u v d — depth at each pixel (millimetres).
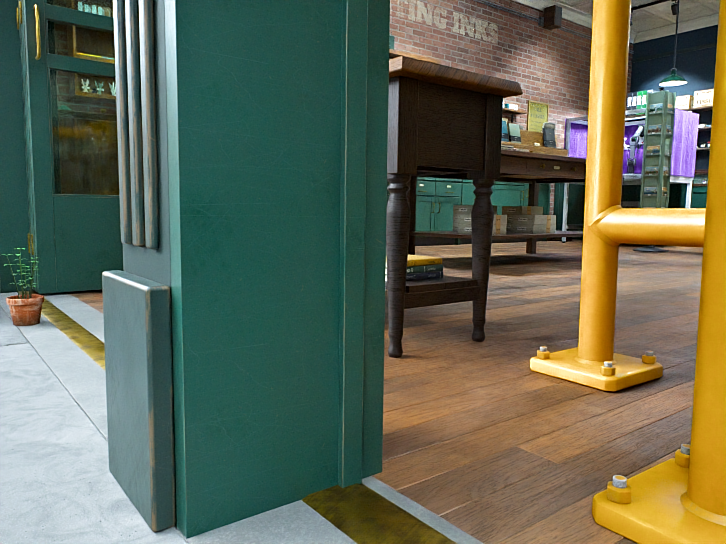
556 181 5154
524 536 700
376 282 824
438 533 700
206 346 677
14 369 1385
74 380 1301
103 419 1065
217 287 678
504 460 911
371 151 797
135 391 716
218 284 679
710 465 683
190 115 640
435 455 927
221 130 664
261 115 692
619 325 2012
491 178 1669
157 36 669
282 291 732
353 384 801
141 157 732
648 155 5843
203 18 639
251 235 699
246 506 729
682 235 1182
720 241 660
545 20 7998
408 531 699
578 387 1296
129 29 713
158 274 713
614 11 1280
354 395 803
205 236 664
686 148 6673
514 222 4508
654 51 9268
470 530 711
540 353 1414
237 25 664
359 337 799
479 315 1724
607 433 1028
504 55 7658
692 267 4210
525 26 7860
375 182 806
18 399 1171
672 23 8896
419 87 1481
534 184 5315
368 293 817
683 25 8840
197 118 645
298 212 736
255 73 682
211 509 700
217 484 702
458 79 1490
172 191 658
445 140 1555
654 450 957
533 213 4897
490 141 1652
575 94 8698
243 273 697
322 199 756
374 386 840
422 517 739
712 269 671
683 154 6644
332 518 730
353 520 722
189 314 661
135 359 708
